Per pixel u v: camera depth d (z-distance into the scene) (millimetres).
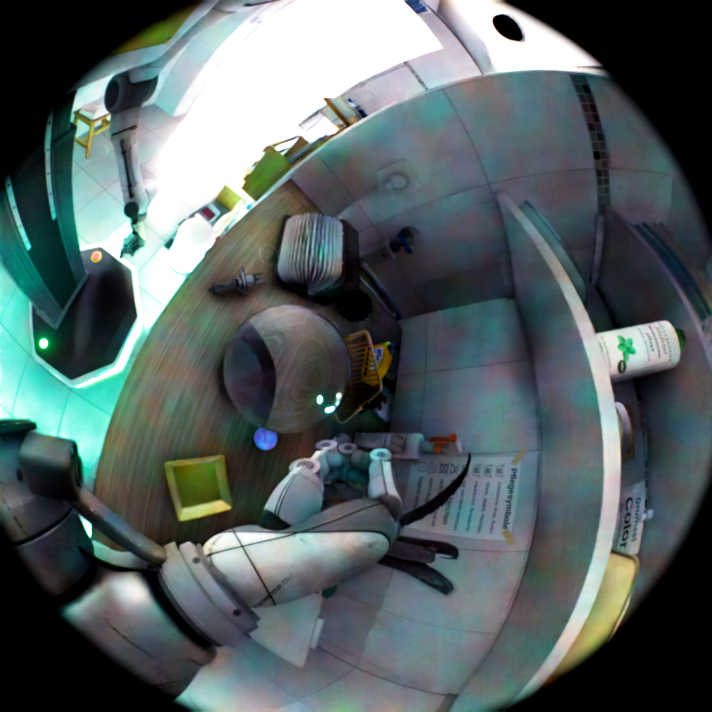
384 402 638
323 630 334
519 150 238
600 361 127
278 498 98
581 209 262
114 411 159
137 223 378
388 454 157
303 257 364
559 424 242
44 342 243
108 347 483
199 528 205
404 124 285
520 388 473
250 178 472
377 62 720
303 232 381
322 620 273
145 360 202
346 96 1453
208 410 265
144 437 185
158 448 197
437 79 989
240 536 74
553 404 283
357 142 346
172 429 219
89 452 447
